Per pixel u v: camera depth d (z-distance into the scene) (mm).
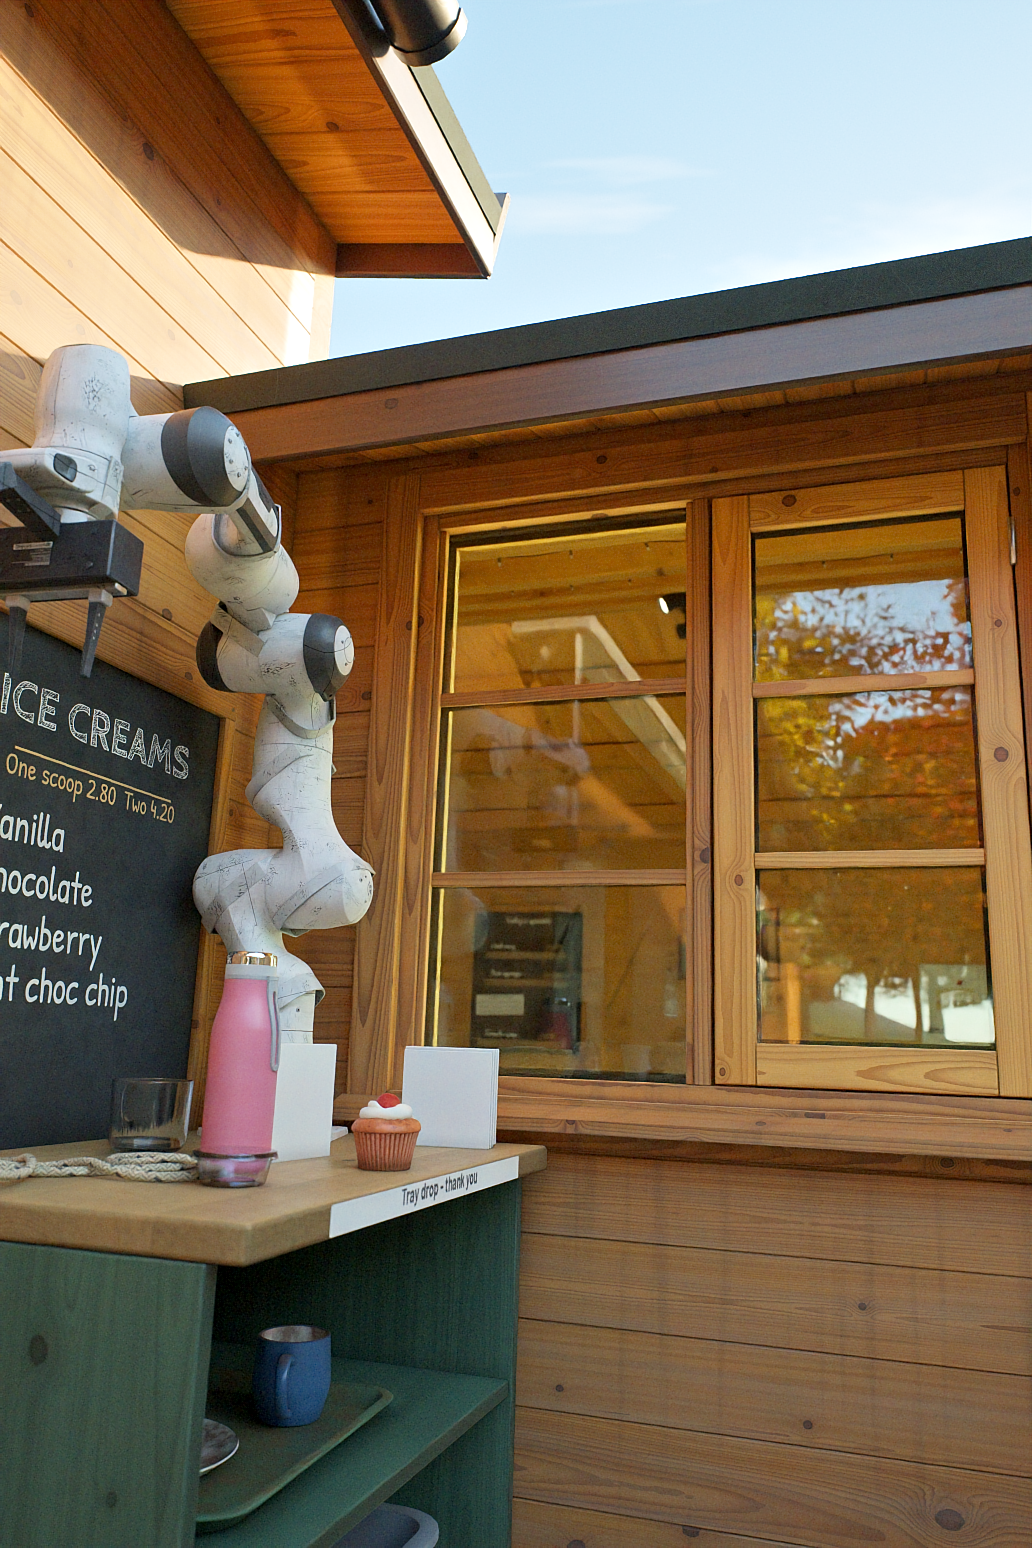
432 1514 1473
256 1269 1623
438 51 1604
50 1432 862
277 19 1654
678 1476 1455
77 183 1472
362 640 1880
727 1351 1469
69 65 1467
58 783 1381
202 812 1664
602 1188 1564
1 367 1333
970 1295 1396
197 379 1713
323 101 1799
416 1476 1490
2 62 1354
